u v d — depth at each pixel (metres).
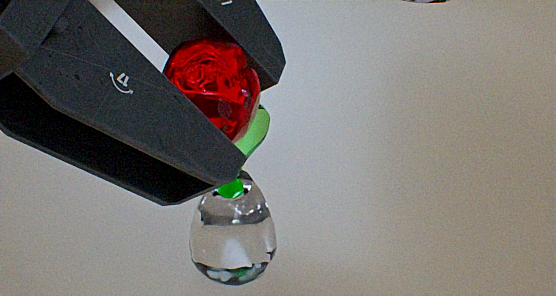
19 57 0.299
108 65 0.324
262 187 0.459
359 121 0.483
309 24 0.522
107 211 0.451
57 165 0.467
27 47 0.298
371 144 0.474
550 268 0.434
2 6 0.301
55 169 0.465
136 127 0.324
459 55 0.509
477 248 0.440
